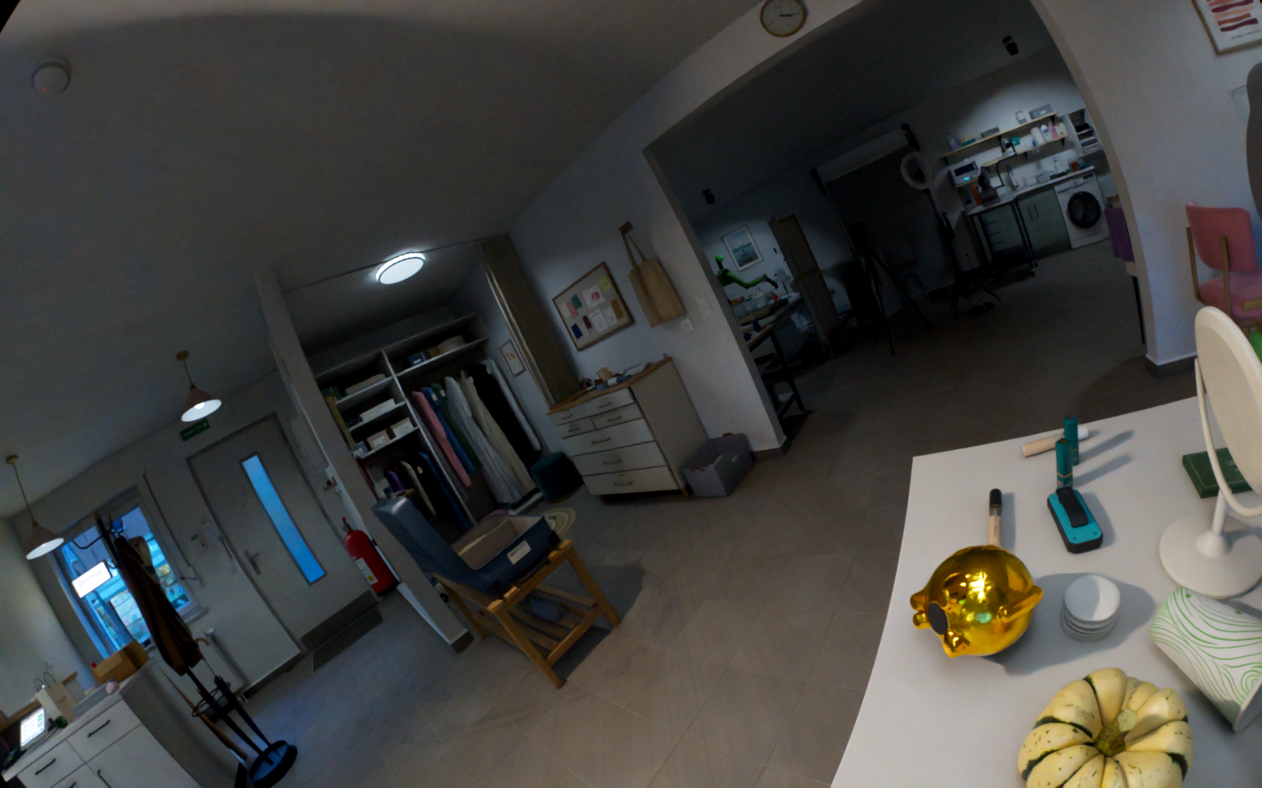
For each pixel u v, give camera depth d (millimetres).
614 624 1689
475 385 4239
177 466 2123
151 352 1333
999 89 3019
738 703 1041
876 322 4551
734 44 1604
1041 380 1611
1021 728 173
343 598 2981
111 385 1191
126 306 947
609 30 1351
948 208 4204
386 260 2497
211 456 2394
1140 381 1048
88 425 1194
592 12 1197
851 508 1698
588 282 2945
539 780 984
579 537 2853
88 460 1402
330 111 1021
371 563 1823
